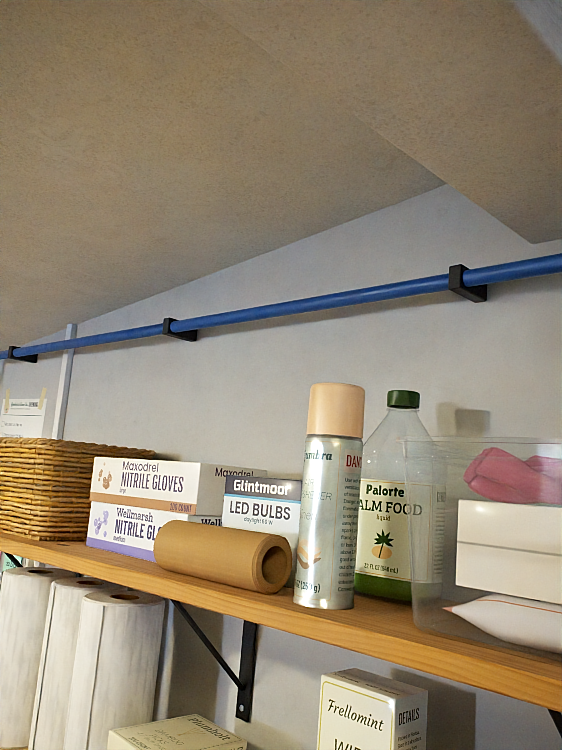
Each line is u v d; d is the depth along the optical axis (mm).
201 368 1139
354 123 737
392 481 722
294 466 957
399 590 695
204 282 1173
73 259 1111
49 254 1092
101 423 1324
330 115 723
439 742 744
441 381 817
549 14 440
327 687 722
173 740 819
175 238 1027
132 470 942
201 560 730
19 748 1060
